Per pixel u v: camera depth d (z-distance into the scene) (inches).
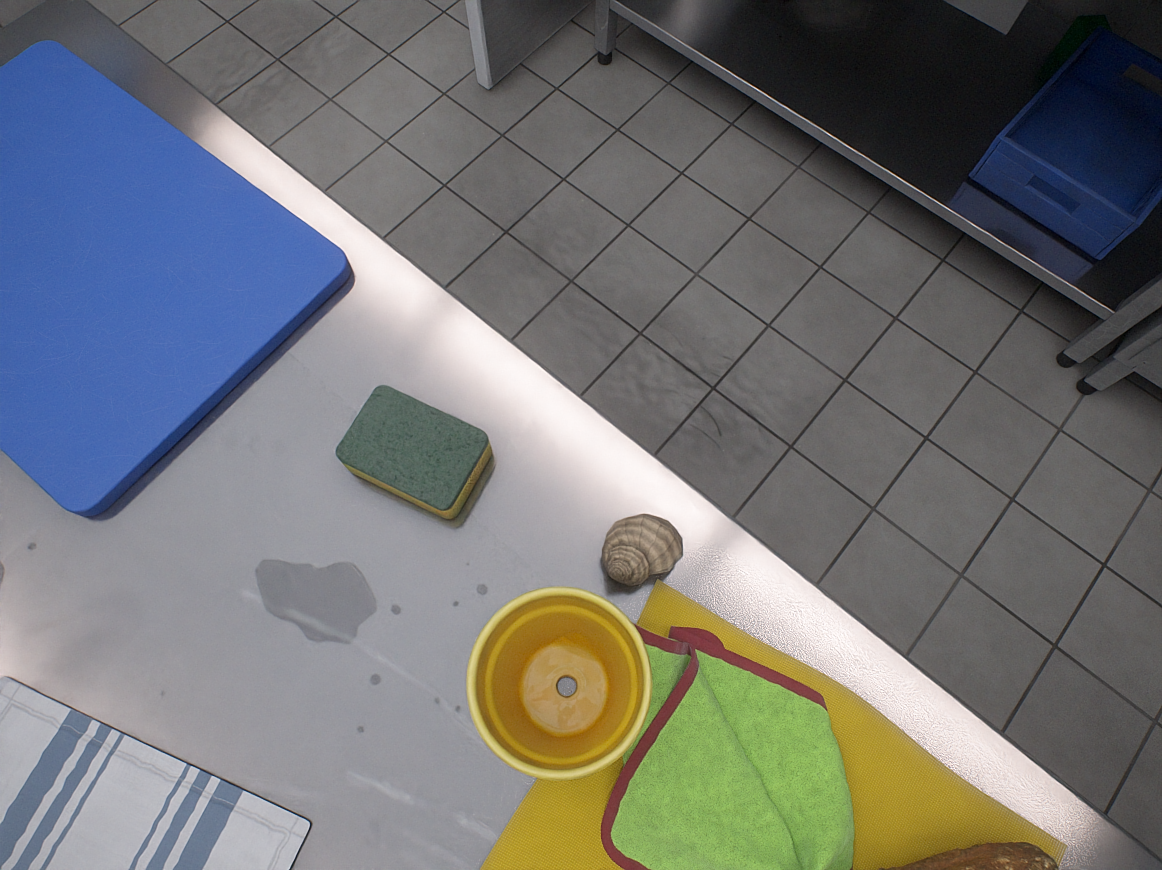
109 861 18.02
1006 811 18.65
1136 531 57.63
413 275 24.31
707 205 68.57
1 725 19.13
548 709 19.11
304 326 23.59
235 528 21.20
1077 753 51.82
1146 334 53.17
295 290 23.39
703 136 71.51
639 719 15.82
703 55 64.81
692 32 65.76
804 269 66.11
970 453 59.88
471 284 65.30
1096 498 58.58
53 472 21.15
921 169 60.43
